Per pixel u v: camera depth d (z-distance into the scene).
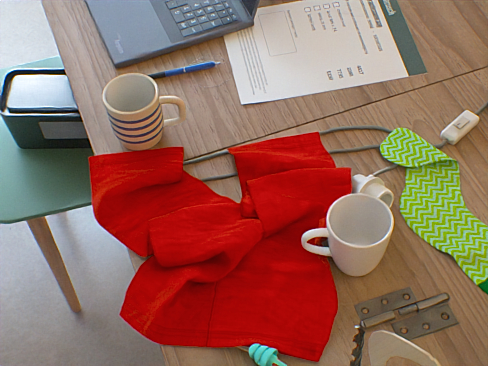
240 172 1.262
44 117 1.599
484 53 1.391
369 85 1.364
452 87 1.353
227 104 1.354
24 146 1.682
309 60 1.400
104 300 2.008
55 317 1.988
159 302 1.137
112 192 1.236
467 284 1.153
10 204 1.621
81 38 1.450
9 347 1.951
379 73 1.377
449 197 1.231
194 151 1.303
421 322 1.121
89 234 2.115
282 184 1.233
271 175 1.236
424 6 1.459
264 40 1.430
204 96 1.365
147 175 1.248
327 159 1.263
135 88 1.294
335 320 1.131
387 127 1.313
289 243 1.195
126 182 1.242
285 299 1.138
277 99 1.354
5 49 2.490
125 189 1.239
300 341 1.107
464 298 1.142
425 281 1.158
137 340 1.945
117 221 1.232
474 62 1.381
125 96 1.302
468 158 1.273
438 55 1.393
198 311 1.140
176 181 1.260
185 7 1.459
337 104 1.344
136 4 1.472
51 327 1.974
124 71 1.403
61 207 1.612
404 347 0.911
